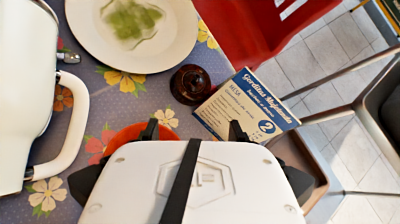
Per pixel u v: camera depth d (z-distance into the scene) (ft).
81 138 1.064
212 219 0.298
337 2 2.252
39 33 0.821
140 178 0.374
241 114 1.160
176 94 1.307
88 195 0.437
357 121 5.476
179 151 0.452
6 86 0.703
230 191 0.350
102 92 1.219
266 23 2.937
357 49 6.159
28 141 0.834
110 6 1.331
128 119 1.232
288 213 0.322
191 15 1.464
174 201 0.295
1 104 0.694
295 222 0.310
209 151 0.456
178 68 1.409
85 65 1.222
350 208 4.766
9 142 0.751
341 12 6.311
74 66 1.201
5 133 0.728
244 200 0.335
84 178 0.483
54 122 1.107
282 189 0.368
